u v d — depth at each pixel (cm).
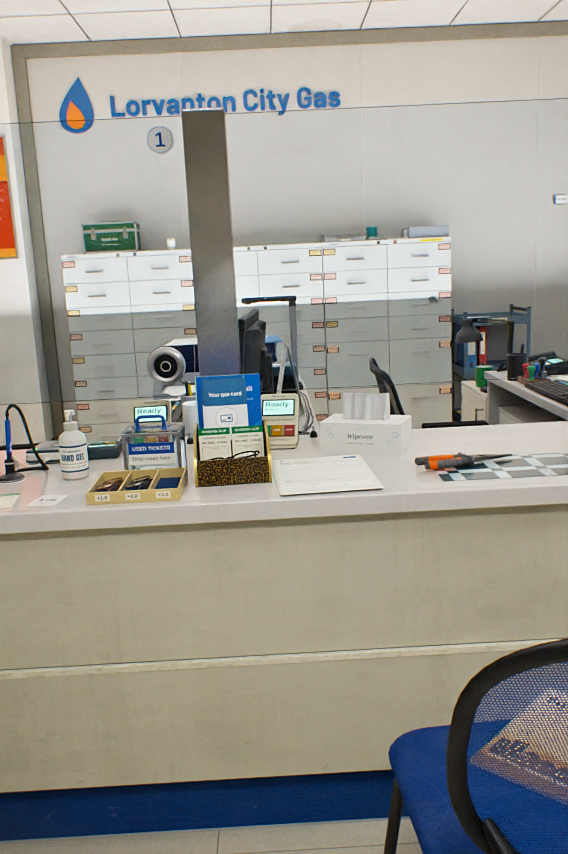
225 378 183.3
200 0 458.5
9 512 158.5
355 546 163.1
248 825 179.6
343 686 168.1
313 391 538.8
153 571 163.0
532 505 162.4
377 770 177.6
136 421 178.1
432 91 540.5
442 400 542.5
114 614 164.7
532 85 541.5
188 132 173.6
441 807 116.2
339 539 162.7
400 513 161.9
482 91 541.4
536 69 539.4
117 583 163.4
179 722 168.7
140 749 169.8
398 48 534.4
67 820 178.1
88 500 160.5
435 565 164.4
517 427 214.0
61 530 158.0
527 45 536.2
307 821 179.8
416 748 130.6
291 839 175.4
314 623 166.3
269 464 170.1
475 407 359.0
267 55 533.0
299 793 178.3
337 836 175.6
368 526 162.3
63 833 178.7
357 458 186.4
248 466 169.9
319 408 541.3
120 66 531.9
